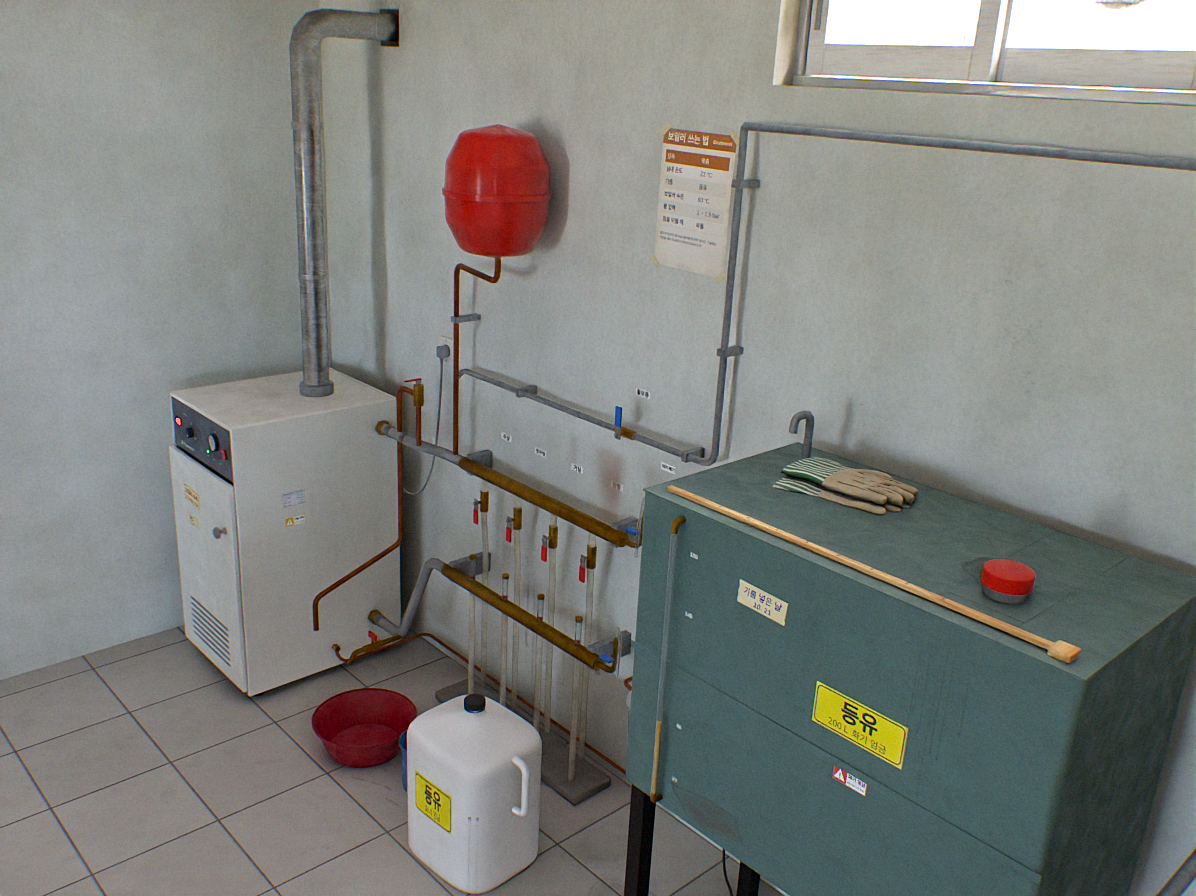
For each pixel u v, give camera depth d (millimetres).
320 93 3339
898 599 1487
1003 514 1809
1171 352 1629
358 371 3506
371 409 3103
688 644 1826
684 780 1901
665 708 1903
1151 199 1609
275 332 3458
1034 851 1402
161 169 3074
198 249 3211
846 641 1569
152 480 3313
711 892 2479
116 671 3237
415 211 3082
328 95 3319
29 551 3117
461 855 2404
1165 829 1777
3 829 2560
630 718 1984
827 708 1620
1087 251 1694
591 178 2509
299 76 2842
